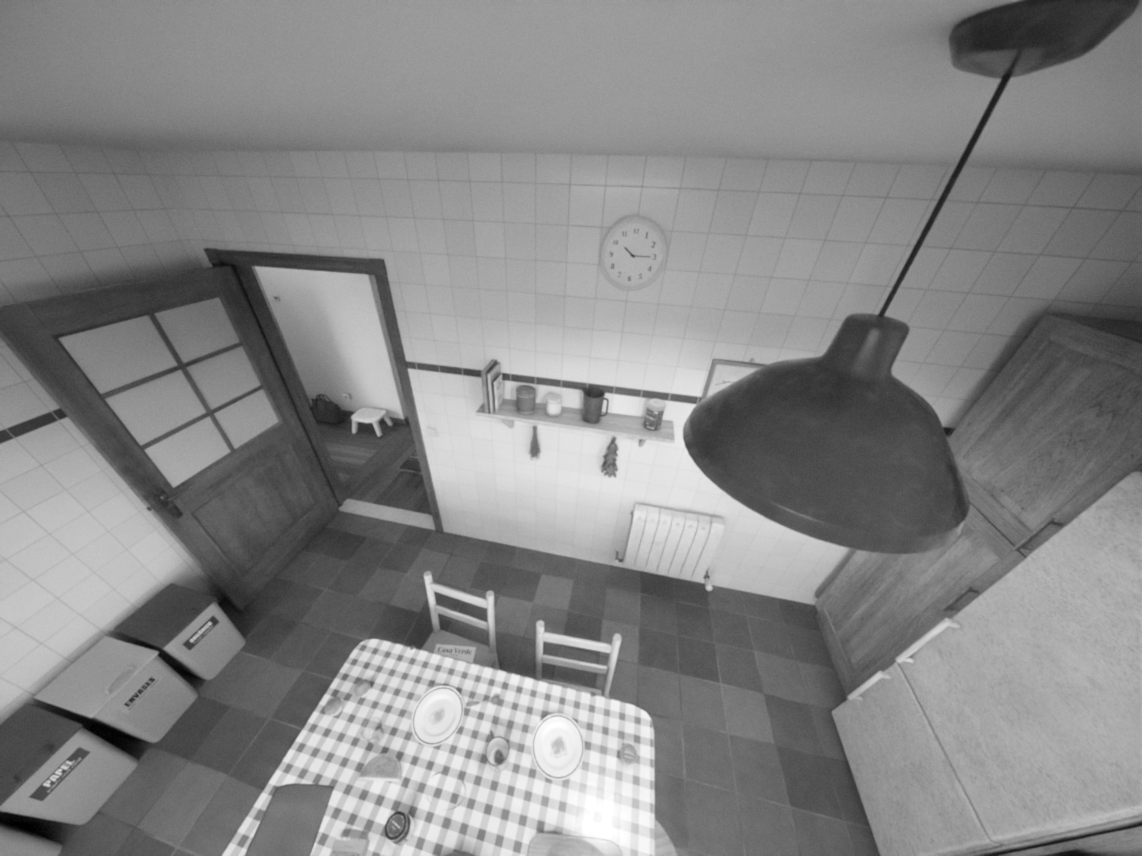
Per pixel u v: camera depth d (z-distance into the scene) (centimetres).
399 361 215.7
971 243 132.7
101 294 154.8
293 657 221.1
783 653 231.8
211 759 179.9
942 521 36.7
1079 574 105.9
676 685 215.1
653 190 144.8
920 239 34.8
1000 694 121.4
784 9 27.2
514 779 123.2
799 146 96.7
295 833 110.4
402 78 48.9
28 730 149.1
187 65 44.8
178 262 197.9
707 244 151.2
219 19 31.9
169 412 187.2
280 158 167.3
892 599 182.0
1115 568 98.3
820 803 173.5
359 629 236.6
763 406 43.4
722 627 245.0
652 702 207.5
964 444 157.0
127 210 174.4
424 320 198.9
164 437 185.8
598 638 236.8
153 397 179.6
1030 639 115.5
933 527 36.3
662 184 143.0
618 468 228.2
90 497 176.7
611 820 115.6
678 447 210.2
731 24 30.1
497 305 185.4
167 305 178.4
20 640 159.7
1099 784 94.4
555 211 156.2
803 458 39.0
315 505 293.4
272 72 47.4
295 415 261.3
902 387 40.3
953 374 158.4
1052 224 125.0
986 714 124.6
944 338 151.6
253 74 48.4
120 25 33.2
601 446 221.4
